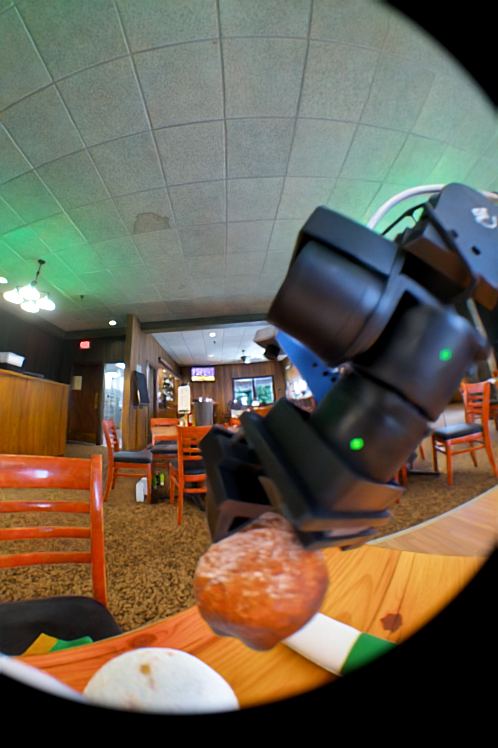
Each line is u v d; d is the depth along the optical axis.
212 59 0.936
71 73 0.959
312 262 0.091
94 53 0.857
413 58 0.533
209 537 1.198
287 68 0.923
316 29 0.628
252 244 2.832
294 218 2.332
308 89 1.031
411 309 0.074
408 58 0.552
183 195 2.120
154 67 0.991
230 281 3.735
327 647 0.056
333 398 0.096
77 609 0.271
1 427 2.181
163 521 1.454
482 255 0.051
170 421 3.032
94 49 0.831
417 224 0.092
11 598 0.473
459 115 0.699
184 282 3.770
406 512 0.882
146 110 1.298
